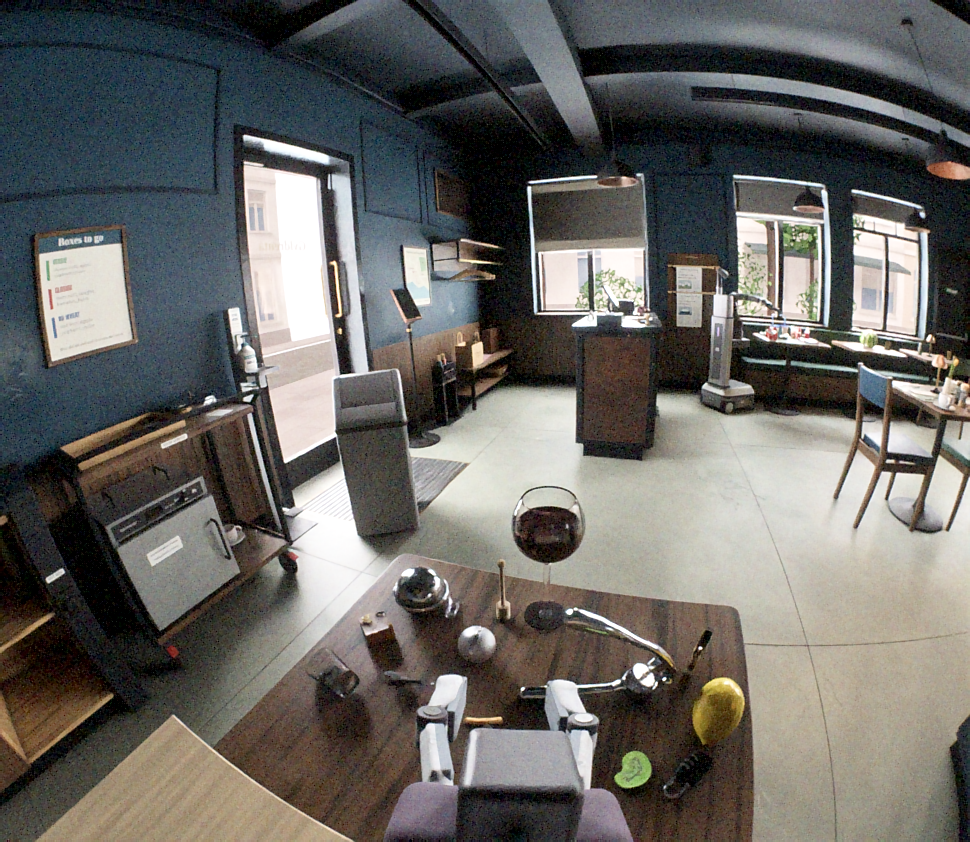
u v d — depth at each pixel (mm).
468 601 606
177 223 1491
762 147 3164
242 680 1167
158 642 1095
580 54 2223
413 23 1798
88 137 937
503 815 50
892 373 3038
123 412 1381
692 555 1706
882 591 1138
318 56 1964
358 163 2629
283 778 313
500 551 1917
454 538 2049
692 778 275
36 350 974
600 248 4414
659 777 296
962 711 425
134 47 919
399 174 3125
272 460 2235
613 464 2733
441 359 3723
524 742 69
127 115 1065
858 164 2679
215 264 1743
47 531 749
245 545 1720
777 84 1849
